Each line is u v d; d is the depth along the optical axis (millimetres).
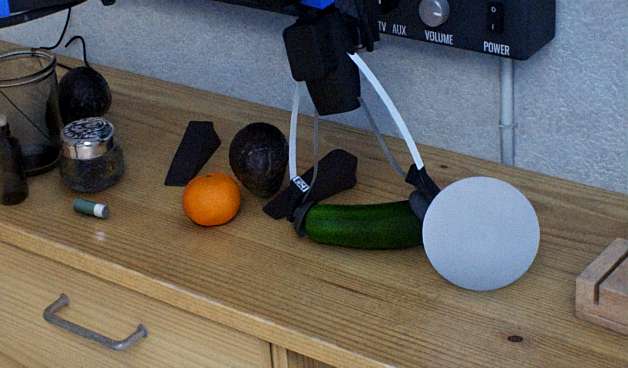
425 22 1459
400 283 1340
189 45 1862
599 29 1455
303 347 1279
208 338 1380
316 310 1308
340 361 1254
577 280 1242
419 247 1400
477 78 1581
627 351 1205
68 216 1523
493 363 1206
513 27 1411
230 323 1333
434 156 1587
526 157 1580
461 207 1280
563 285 1313
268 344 1349
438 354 1225
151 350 1450
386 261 1380
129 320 1454
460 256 1303
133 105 1793
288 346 1292
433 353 1227
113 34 1952
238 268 1391
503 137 1569
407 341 1248
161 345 1435
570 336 1234
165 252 1432
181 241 1451
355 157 1524
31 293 1555
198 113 1752
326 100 1348
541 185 1501
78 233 1485
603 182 1526
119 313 1461
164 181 1583
